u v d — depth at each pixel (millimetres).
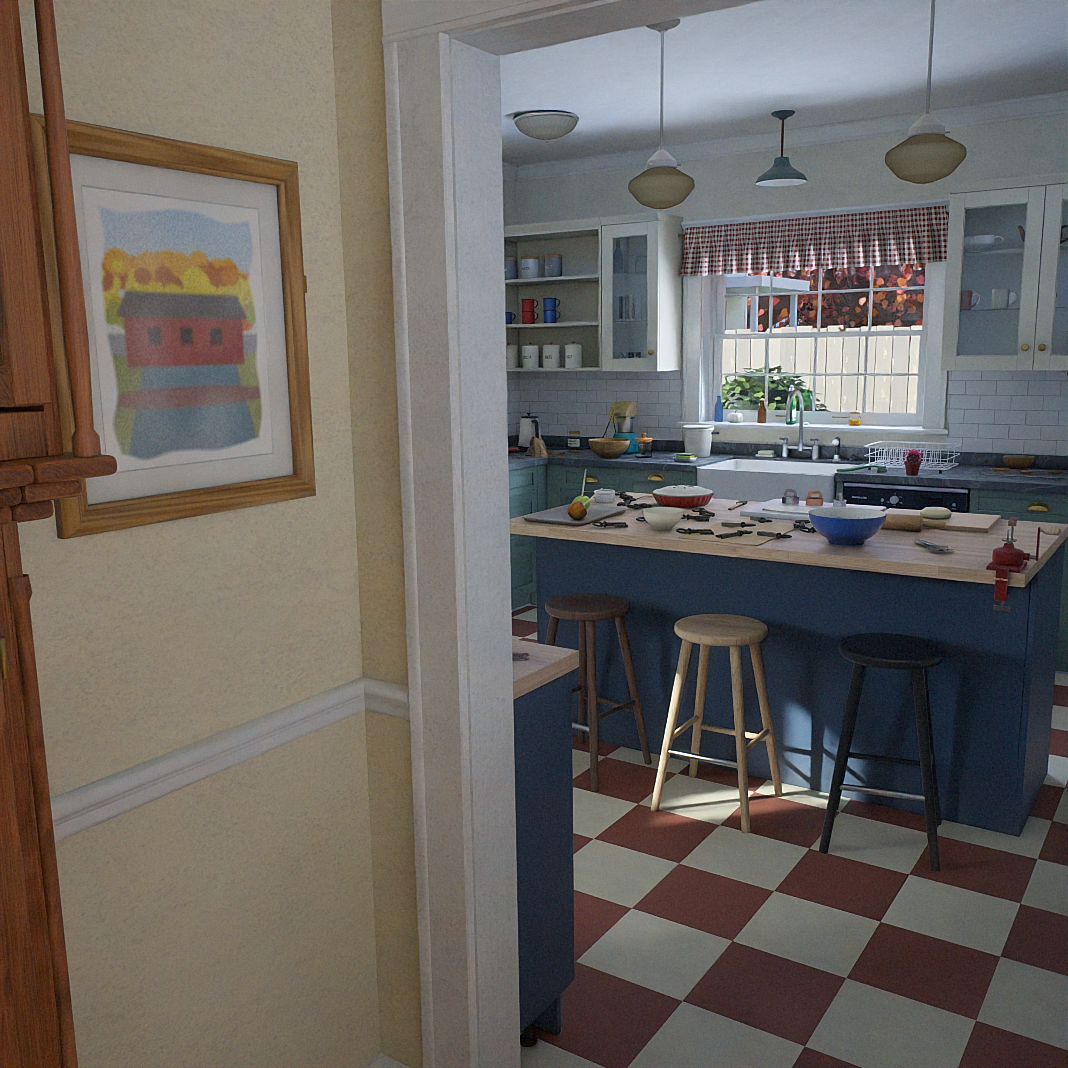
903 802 3508
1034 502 4807
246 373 1620
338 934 1921
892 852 3229
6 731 1095
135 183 1429
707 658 3630
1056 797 3599
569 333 6711
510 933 1951
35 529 1360
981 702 3313
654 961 2678
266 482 1656
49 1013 1184
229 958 1705
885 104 5146
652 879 3088
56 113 1035
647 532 3681
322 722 1821
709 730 3715
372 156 1709
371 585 1866
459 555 1726
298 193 1648
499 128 1716
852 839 3317
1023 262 4920
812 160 5711
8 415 1057
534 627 5880
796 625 3621
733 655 3363
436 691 1793
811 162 5715
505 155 6335
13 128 1015
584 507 3948
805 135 5673
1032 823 3409
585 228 6188
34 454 1084
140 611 1504
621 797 3650
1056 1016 2439
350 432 1832
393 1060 2035
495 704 1842
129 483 1462
